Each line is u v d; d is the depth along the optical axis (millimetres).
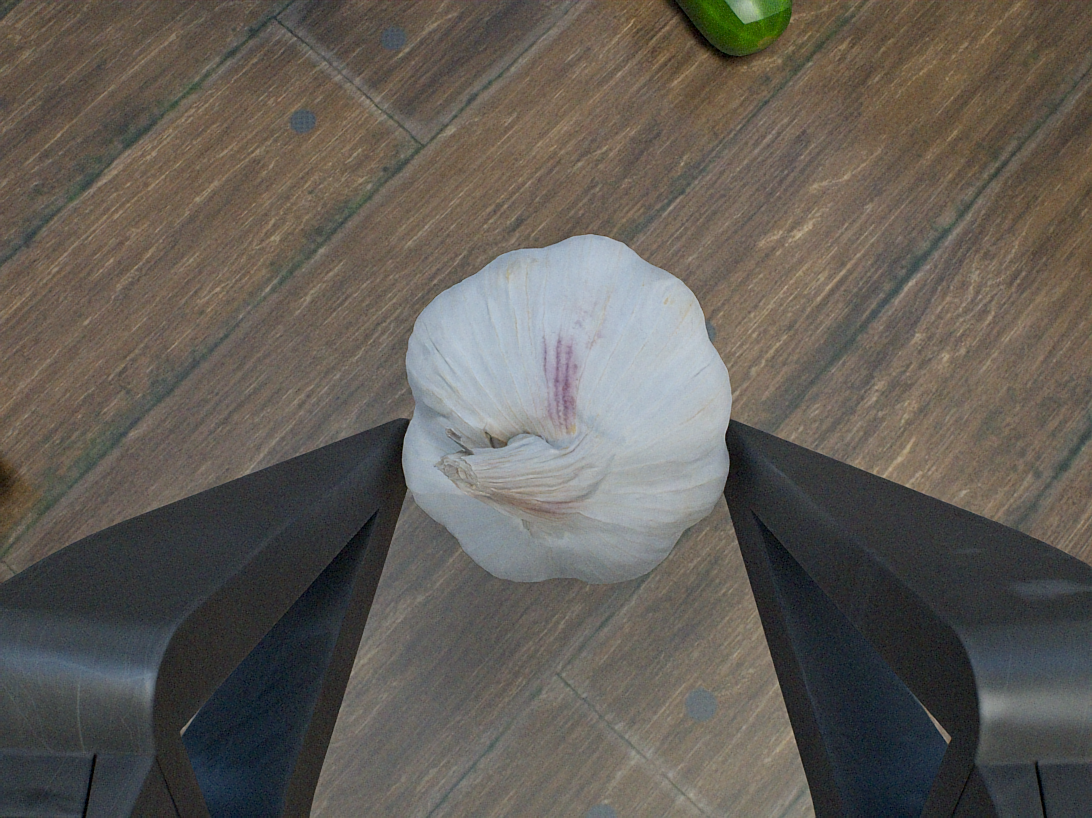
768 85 391
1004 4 401
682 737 333
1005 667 70
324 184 381
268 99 389
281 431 357
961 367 364
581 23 398
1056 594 79
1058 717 70
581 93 390
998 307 369
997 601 78
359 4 400
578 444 110
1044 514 351
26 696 70
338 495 112
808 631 116
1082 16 400
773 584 121
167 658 72
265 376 362
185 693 76
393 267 373
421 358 122
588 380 113
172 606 77
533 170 382
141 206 378
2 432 357
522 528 117
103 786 69
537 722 334
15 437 357
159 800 72
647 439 114
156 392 361
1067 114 389
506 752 331
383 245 375
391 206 378
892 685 110
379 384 362
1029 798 68
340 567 123
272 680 111
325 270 372
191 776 77
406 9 399
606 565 123
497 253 374
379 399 360
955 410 360
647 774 330
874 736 105
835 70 393
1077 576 82
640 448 113
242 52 395
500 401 114
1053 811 67
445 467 106
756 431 135
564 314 116
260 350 365
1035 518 350
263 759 104
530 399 112
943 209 379
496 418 114
